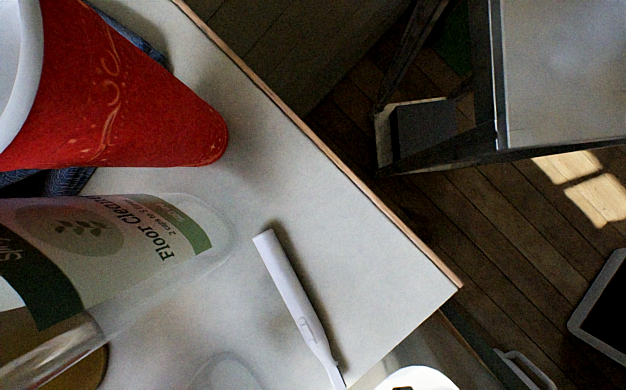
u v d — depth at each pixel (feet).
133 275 0.256
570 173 3.284
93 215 0.275
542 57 0.692
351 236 0.512
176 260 0.322
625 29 0.677
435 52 3.253
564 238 3.351
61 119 0.187
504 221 3.374
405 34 1.501
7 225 0.203
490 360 2.055
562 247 3.362
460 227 3.409
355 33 2.545
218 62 0.498
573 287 3.395
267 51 1.672
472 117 3.292
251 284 0.530
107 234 0.263
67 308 0.193
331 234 0.513
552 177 3.299
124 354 0.558
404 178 3.397
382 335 0.525
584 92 0.694
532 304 3.441
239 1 1.211
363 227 0.509
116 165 0.299
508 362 2.208
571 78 0.693
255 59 1.640
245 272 0.529
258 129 0.504
